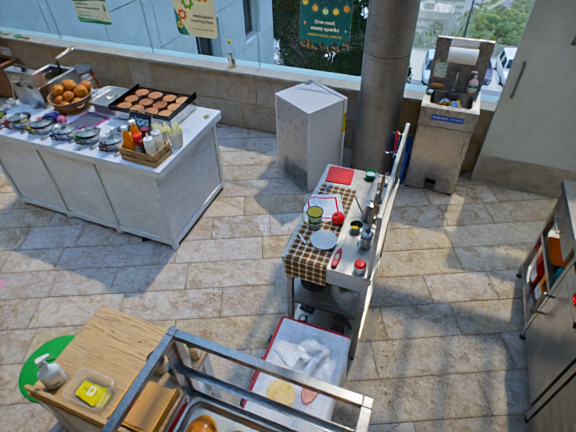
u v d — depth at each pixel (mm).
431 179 3767
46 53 5218
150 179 2928
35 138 3163
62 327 2859
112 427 910
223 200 3850
